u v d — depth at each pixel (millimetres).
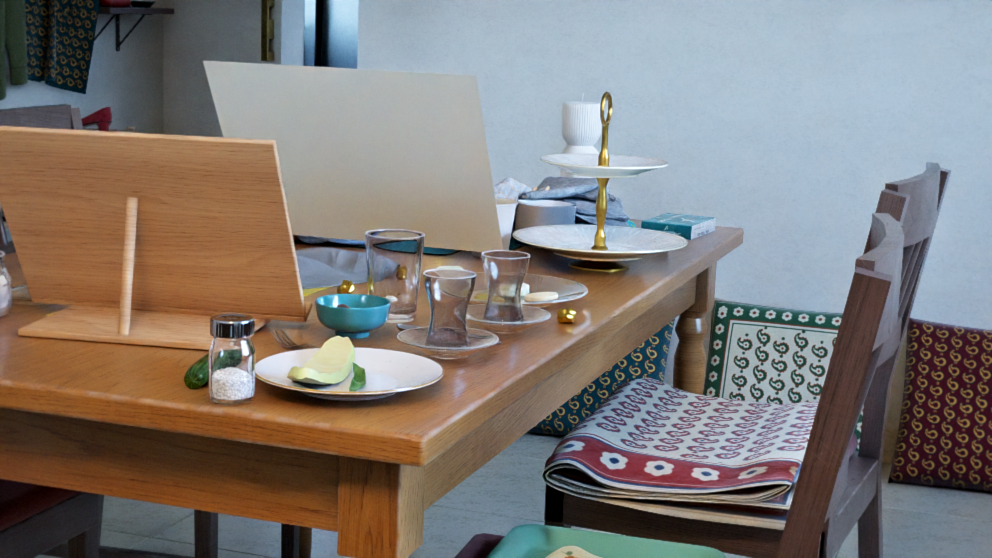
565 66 4152
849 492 2357
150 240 1772
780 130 3988
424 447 1402
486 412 1551
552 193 2540
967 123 3833
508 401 1614
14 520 2068
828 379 1453
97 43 5934
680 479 2236
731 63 4003
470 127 2177
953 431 3775
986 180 3838
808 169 3979
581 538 1955
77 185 1741
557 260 2369
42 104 5647
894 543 3413
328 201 2346
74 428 1594
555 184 2660
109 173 1721
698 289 2731
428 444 1408
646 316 2403
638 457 2297
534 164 4223
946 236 3891
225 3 6242
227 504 1547
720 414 2594
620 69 4103
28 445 1616
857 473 2455
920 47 3842
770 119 3992
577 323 1912
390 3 4291
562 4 4128
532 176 4230
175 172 1703
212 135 6354
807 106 3956
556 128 4187
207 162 1687
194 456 1551
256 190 1699
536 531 1970
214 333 1469
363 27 4329
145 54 6250
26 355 1647
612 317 1980
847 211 3963
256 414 1455
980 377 3788
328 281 2118
